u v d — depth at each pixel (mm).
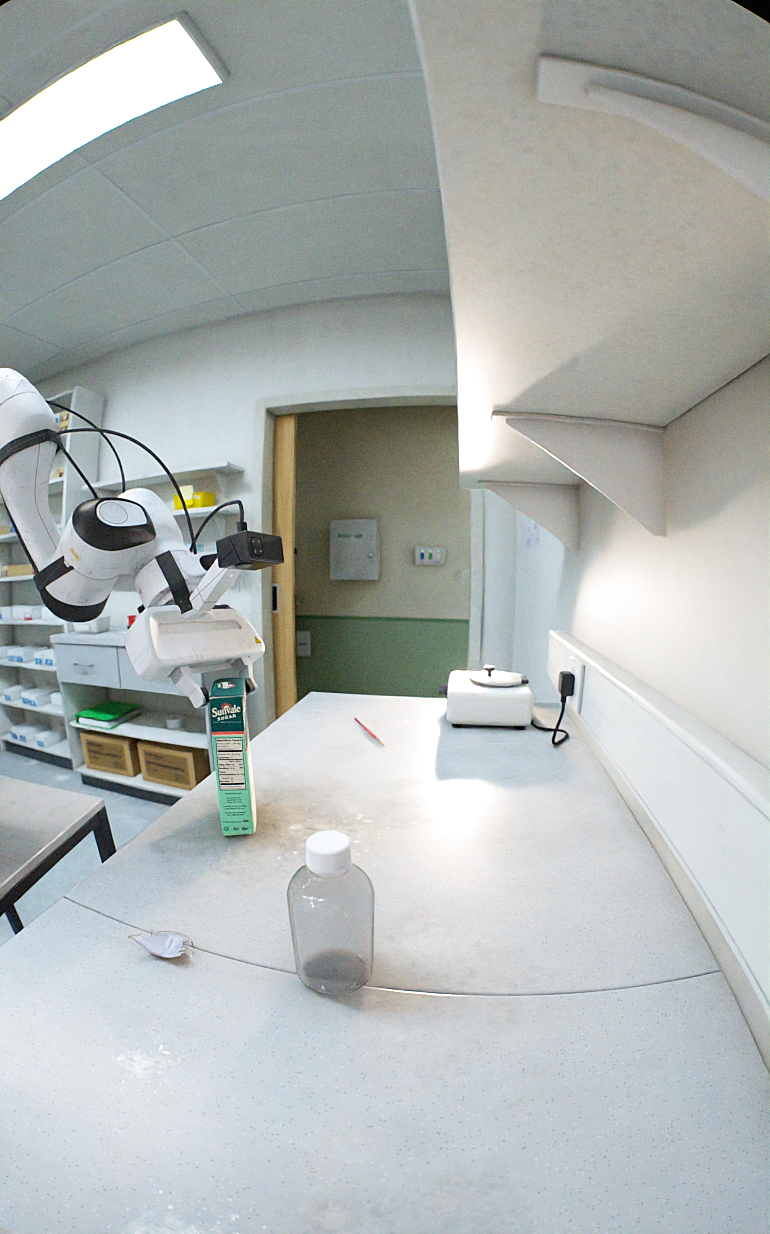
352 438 3551
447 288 1914
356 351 2098
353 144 904
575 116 79
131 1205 80
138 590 556
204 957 317
